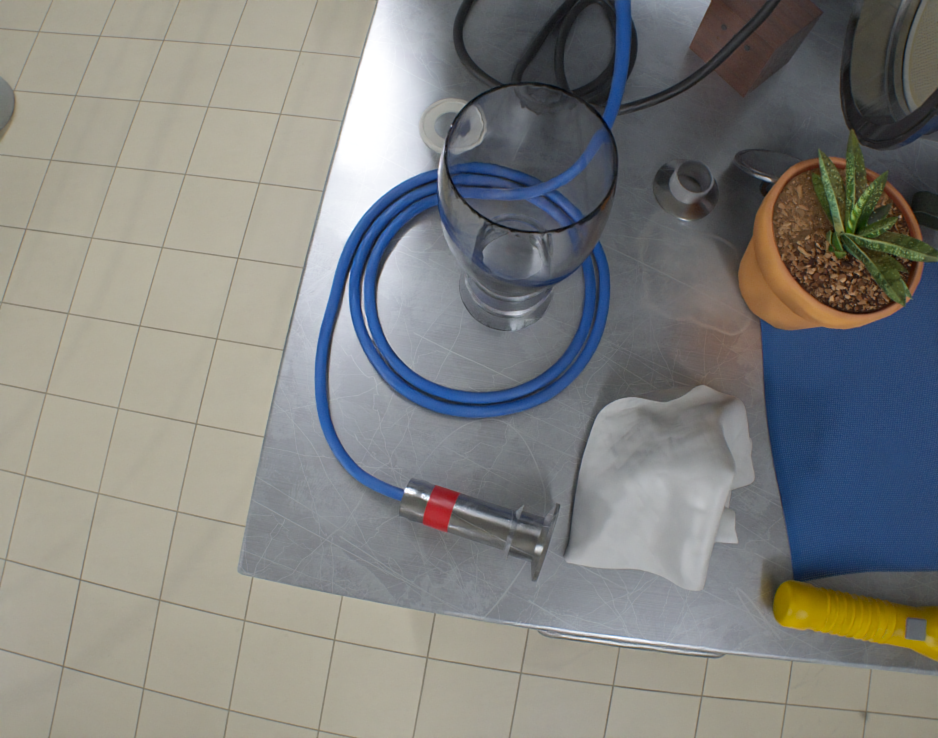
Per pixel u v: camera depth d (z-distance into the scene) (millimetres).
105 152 1411
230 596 1221
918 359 449
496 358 447
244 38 1474
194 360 1314
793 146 484
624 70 345
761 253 382
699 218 466
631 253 463
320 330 443
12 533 1237
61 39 1479
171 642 1200
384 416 439
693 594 416
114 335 1323
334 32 1477
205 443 1280
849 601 389
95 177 1398
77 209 1382
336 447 420
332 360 446
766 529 425
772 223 371
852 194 345
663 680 1195
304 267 460
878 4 420
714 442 377
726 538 384
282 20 1485
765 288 404
